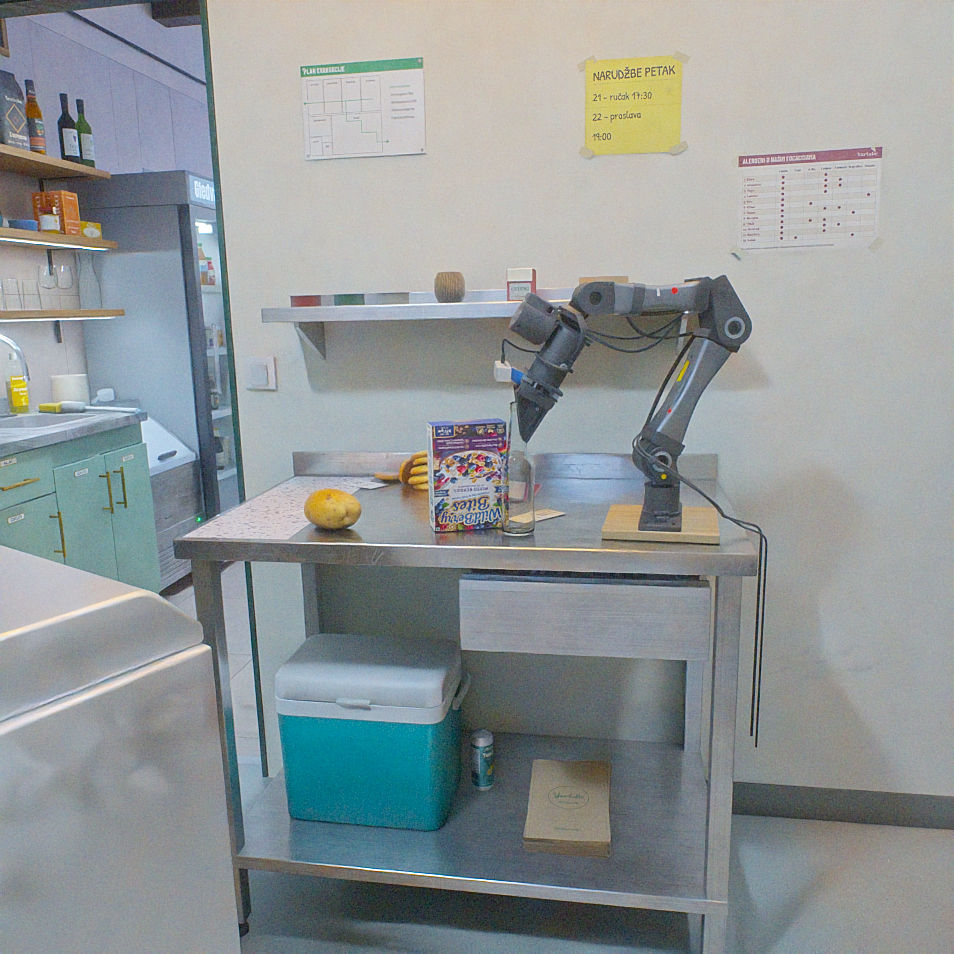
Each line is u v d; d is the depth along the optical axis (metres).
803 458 1.919
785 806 2.091
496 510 1.557
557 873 1.617
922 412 1.854
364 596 2.182
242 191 2.019
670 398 1.491
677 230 1.866
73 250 3.902
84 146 3.683
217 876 1.080
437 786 1.740
